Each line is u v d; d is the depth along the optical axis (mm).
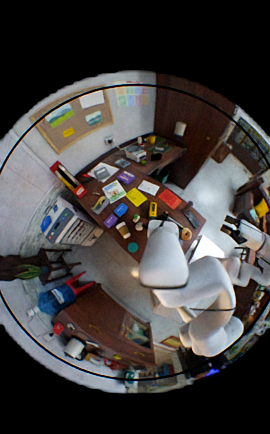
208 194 1379
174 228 229
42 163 306
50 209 567
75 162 537
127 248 532
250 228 142
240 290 767
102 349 313
